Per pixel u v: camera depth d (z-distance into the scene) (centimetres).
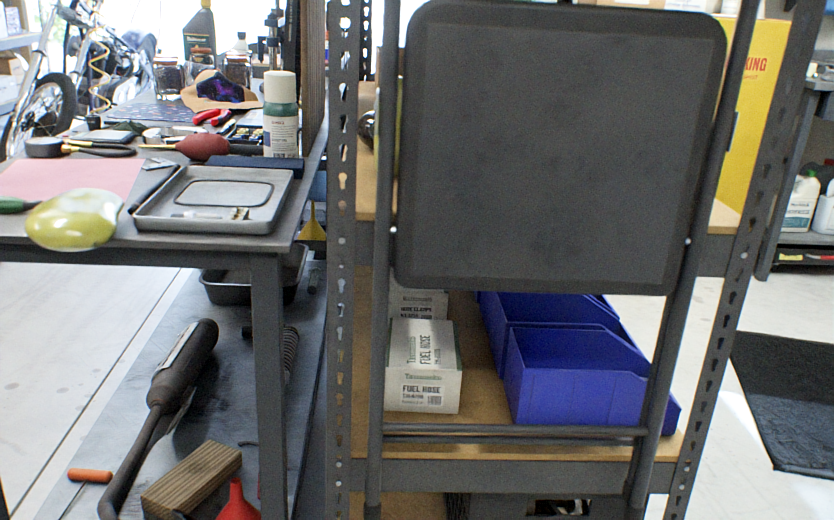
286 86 121.3
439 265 86.0
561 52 76.8
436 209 83.1
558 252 86.3
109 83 471.9
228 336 196.0
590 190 83.3
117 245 90.1
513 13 75.1
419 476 108.7
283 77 120.5
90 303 251.6
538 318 138.4
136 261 93.8
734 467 186.4
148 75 536.6
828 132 344.3
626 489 106.2
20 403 193.3
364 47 198.0
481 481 109.8
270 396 103.2
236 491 123.2
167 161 124.5
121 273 277.2
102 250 92.9
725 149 82.9
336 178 88.2
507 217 84.1
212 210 101.6
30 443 177.8
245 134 142.3
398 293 140.7
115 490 132.1
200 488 133.6
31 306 246.7
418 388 114.8
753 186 91.8
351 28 80.9
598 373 108.9
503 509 120.5
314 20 138.7
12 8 541.8
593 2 283.6
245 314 209.0
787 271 324.1
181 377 160.1
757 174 91.2
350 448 105.5
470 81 77.5
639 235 86.0
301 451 151.1
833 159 333.9
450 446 108.9
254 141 137.9
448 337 123.7
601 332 121.8
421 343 121.0
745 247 95.7
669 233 86.1
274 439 106.4
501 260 86.2
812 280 315.5
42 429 183.4
